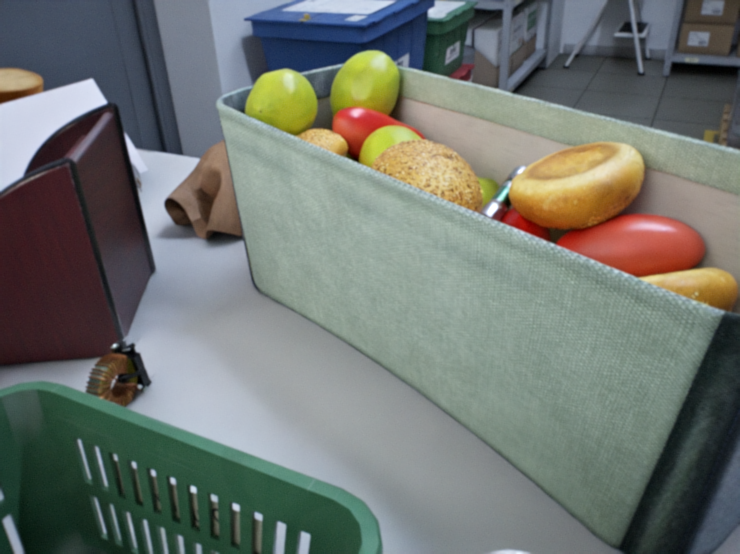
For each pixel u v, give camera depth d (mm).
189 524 280
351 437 387
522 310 306
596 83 3919
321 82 534
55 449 304
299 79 469
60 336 445
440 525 333
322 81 535
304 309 486
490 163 491
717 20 3819
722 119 2989
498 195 418
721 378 245
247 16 2037
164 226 627
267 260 495
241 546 269
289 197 433
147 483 283
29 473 304
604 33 4382
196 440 263
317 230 424
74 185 393
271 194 451
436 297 355
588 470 313
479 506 342
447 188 388
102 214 440
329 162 378
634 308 257
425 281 356
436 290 352
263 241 487
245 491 256
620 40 4362
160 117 2053
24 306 431
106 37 1832
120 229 476
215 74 1977
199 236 602
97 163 438
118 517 303
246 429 395
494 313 322
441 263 338
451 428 390
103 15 1809
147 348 466
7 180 602
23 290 425
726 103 3523
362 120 480
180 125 2129
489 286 316
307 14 1898
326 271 439
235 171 479
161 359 455
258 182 459
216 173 596
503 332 323
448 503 344
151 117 2042
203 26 1913
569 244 384
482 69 3438
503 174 484
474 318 337
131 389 415
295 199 428
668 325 248
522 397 332
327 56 1938
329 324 468
